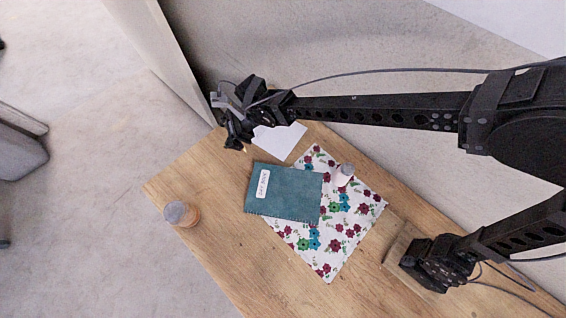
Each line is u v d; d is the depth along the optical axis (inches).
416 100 9.50
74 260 48.86
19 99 67.71
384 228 24.35
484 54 12.71
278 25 23.37
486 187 18.76
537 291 21.92
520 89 6.54
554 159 6.23
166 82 67.67
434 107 8.66
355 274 22.39
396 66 17.06
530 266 21.34
